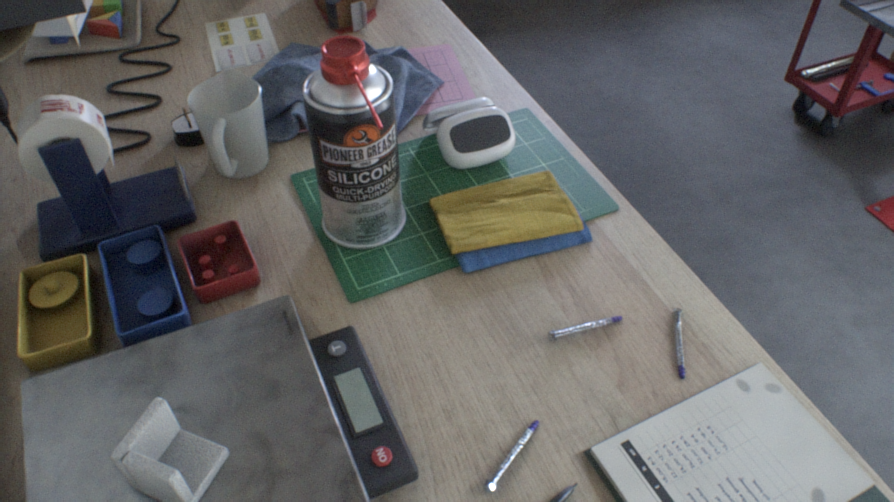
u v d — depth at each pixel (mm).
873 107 2619
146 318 756
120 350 701
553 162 961
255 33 1201
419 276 815
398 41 1186
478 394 709
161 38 1192
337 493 600
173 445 616
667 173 2340
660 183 2304
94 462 617
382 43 1182
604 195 915
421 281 813
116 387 671
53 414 650
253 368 688
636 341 755
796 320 1910
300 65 1031
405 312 781
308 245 852
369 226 823
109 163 959
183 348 704
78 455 621
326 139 738
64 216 854
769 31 3007
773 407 686
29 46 1139
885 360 1818
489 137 937
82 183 788
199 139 982
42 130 742
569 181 934
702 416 679
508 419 689
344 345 714
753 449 655
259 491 600
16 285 804
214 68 1126
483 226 848
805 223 2177
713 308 787
